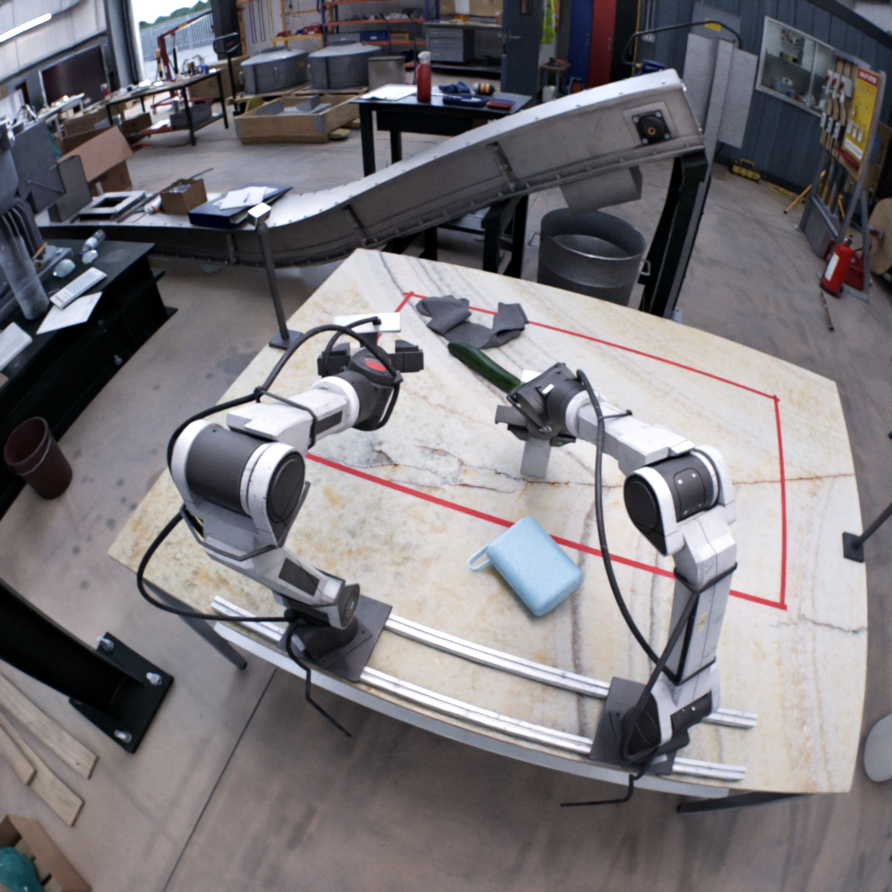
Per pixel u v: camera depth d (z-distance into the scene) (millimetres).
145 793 1079
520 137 1550
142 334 2355
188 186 2424
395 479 922
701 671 462
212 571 804
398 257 1390
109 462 1854
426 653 724
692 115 1243
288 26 6841
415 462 945
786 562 782
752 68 1334
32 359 1675
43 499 1731
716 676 495
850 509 842
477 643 732
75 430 1970
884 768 867
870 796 885
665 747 515
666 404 1032
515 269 2337
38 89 7265
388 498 897
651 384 1069
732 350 1152
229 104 5789
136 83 4535
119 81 7755
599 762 604
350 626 679
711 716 610
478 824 1087
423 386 1066
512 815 1099
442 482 917
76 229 2709
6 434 1622
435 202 1866
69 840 908
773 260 2905
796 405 1033
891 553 1487
